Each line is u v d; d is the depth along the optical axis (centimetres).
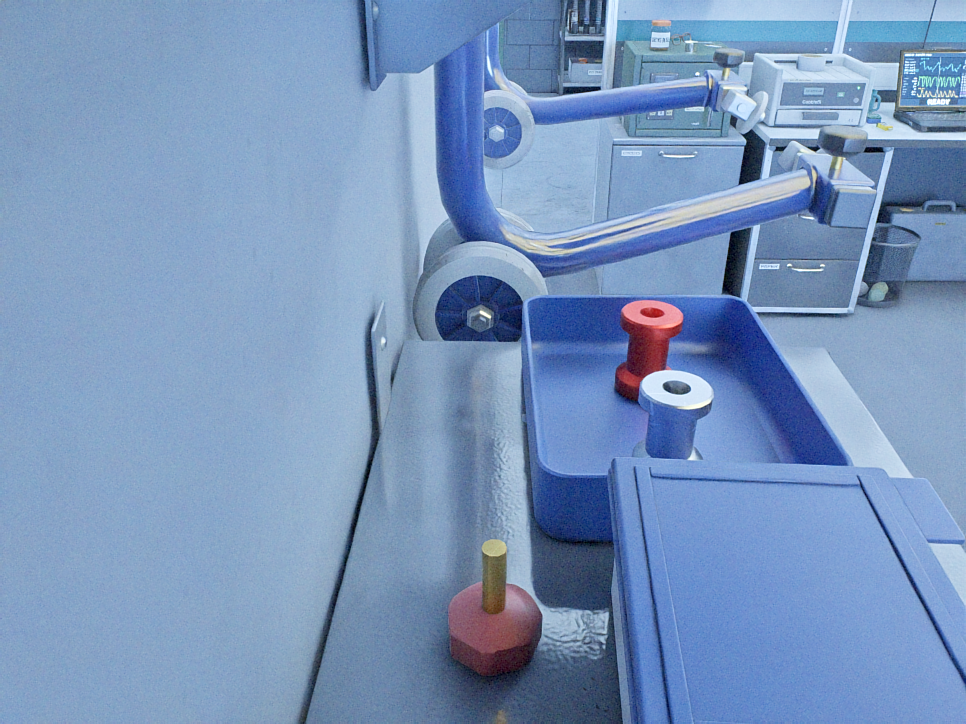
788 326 328.3
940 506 25.8
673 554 23.6
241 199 19.5
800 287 327.5
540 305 44.1
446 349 46.0
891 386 287.7
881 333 322.9
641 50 305.7
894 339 318.5
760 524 24.8
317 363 27.5
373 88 34.8
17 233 10.7
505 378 43.2
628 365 40.7
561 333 45.0
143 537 14.5
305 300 25.8
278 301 22.8
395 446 37.9
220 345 18.3
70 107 11.9
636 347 39.8
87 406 12.5
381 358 38.0
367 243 36.7
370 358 38.0
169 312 15.5
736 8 332.4
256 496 21.1
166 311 15.4
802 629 21.2
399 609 29.2
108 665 13.3
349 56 32.0
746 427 38.7
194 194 16.6
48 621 11.6
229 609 19.1
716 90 83.5
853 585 22.6
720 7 332.5
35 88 11.0
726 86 82.1
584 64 678.0
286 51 23.1
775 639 20.9
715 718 18.9
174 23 15.5
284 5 22.9
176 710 16.1
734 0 331.0
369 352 37.7
